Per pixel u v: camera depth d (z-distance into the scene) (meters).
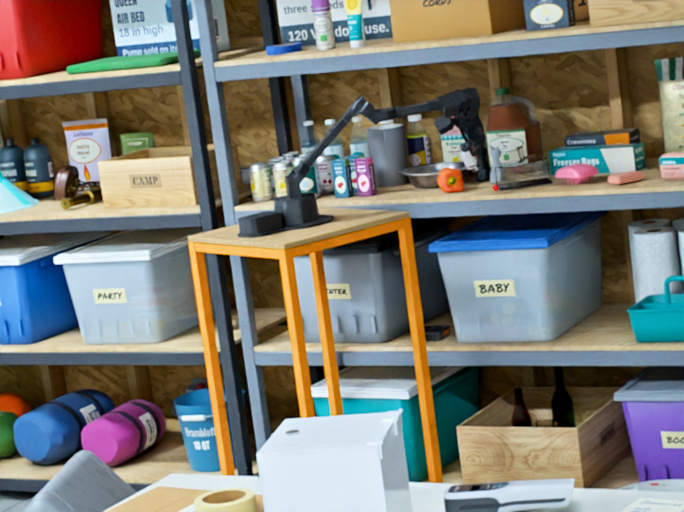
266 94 6.922
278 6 6.390
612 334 5.876
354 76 6.734
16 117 7.433
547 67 6.379
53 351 6.765
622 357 5.720
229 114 7.015
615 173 5.916
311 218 5.737
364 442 3.150
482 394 6.755
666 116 5.984
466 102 5.778
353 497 3.149
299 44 6.193
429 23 5.919
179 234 6.823
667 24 5.443
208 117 7.062
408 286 5.775
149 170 6.486
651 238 5.843
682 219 6.030
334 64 5.980
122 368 7.497
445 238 6.011
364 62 5.928
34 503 3.871
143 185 6.512
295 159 6.312
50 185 7.136
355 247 6.095
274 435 3.266
